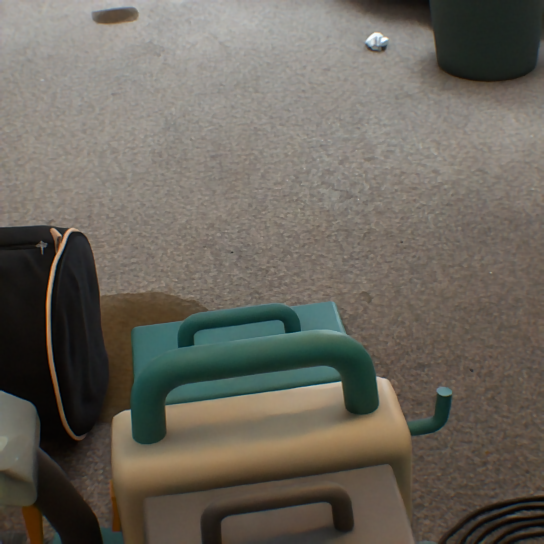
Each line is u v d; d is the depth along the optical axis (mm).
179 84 2186
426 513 1135
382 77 2139
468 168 1787
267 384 910
